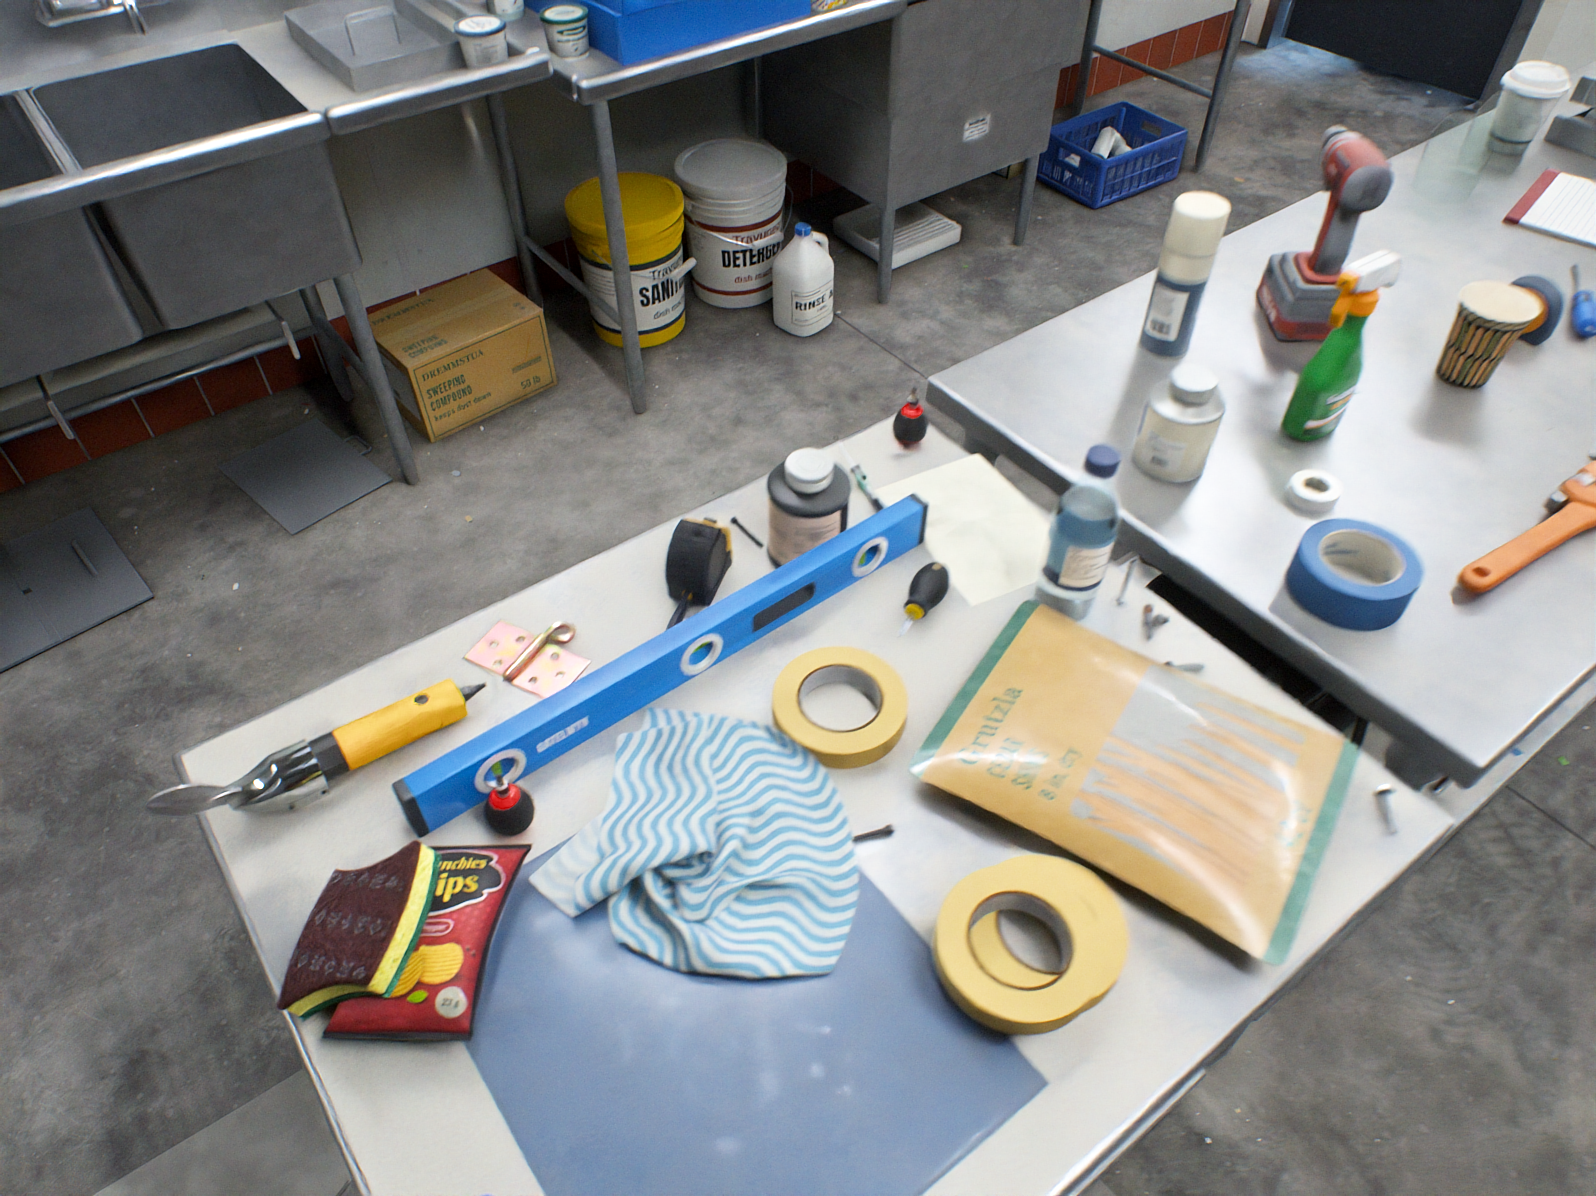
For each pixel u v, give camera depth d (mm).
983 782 957
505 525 2559
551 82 2258
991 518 1249
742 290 3152
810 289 2984
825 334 3100
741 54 2330
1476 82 4050
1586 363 1412
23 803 2041
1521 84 1745
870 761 1013
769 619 1114
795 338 3087
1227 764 954
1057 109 4138
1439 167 1795
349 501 2614
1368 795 1000
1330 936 906
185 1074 1698
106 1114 1658
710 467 2700
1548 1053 1706
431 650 1105
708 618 1061
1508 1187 1576
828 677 1074
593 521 2567
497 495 2633
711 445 2759
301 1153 1618
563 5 2320
